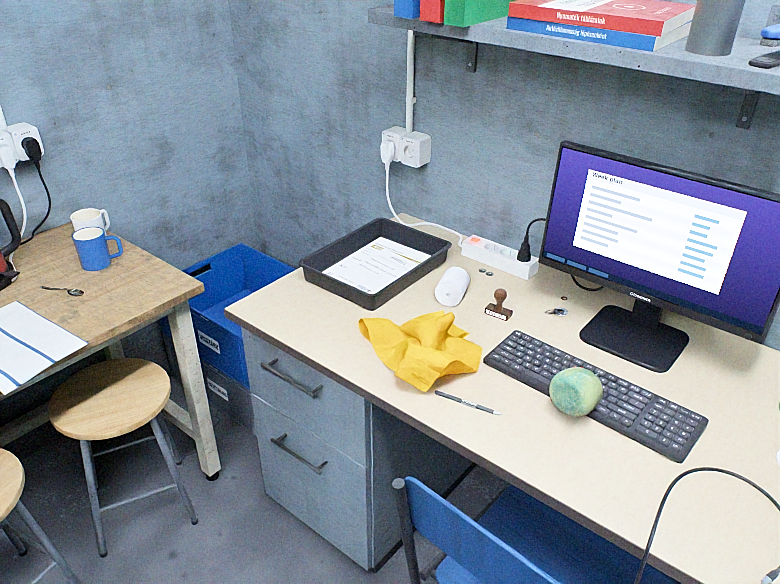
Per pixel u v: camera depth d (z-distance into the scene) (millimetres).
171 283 1699
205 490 2055
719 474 1163
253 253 2494
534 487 1135
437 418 1275
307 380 1530
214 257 2444
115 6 1870
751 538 1052
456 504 2018
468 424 1262
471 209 1863
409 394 1333
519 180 1720
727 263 1266
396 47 1793
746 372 1402
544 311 1589
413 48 1740
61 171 1916
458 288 1567
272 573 1815
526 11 1246
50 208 1857
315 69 2025
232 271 2542
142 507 1998
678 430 1231
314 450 1653
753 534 1058
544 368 1373
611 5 1241
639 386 1330
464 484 2085
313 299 1624
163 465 2139
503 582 1063
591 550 1373
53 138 1865
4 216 1682
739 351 1463
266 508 1999
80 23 1811
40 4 1716
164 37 2020
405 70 1806
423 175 1925
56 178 1912
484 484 2085
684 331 1525
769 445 1223
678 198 1280
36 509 1988
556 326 1537
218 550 1875
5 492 1473
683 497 1119
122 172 2070
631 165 1316
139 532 1923
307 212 2350
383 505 1672
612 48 1161
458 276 1598
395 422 1560
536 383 1345
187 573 1812
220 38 2176
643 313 1508
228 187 2427
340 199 2206
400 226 1848
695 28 1115
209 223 2417
